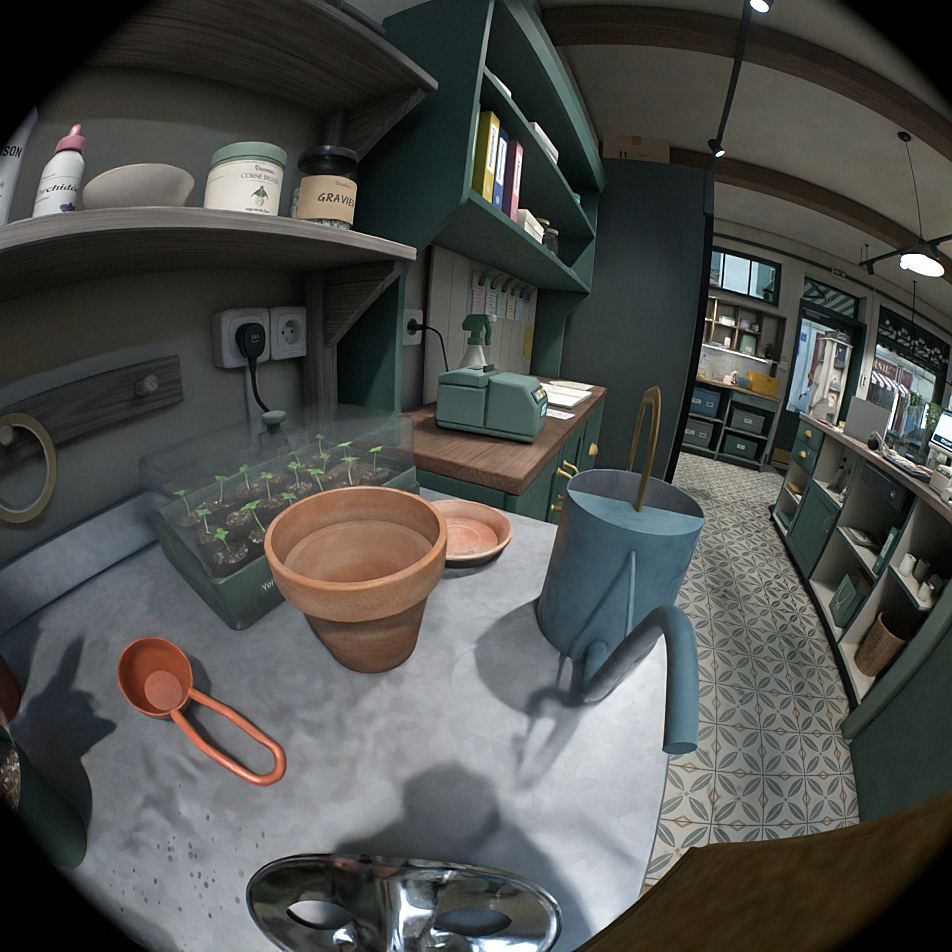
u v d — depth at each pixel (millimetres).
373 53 212
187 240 187
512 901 94
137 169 113
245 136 274
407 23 281
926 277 1475
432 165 405
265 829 111
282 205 398
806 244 2678
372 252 368
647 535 220
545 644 295
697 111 1305
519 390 634
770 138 1232
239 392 454
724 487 2980
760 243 2978
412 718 216
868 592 1046
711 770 748
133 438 304
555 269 964
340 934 59
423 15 265
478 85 329
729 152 1662
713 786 691
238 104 227
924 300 1922
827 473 1704
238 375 445
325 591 177
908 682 505
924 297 1861
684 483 2980
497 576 380
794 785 591
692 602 1544
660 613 103
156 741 130
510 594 355
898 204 929
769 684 1028
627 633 162
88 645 164
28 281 82
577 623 266
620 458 1692
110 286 213
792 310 3105
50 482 158
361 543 295
